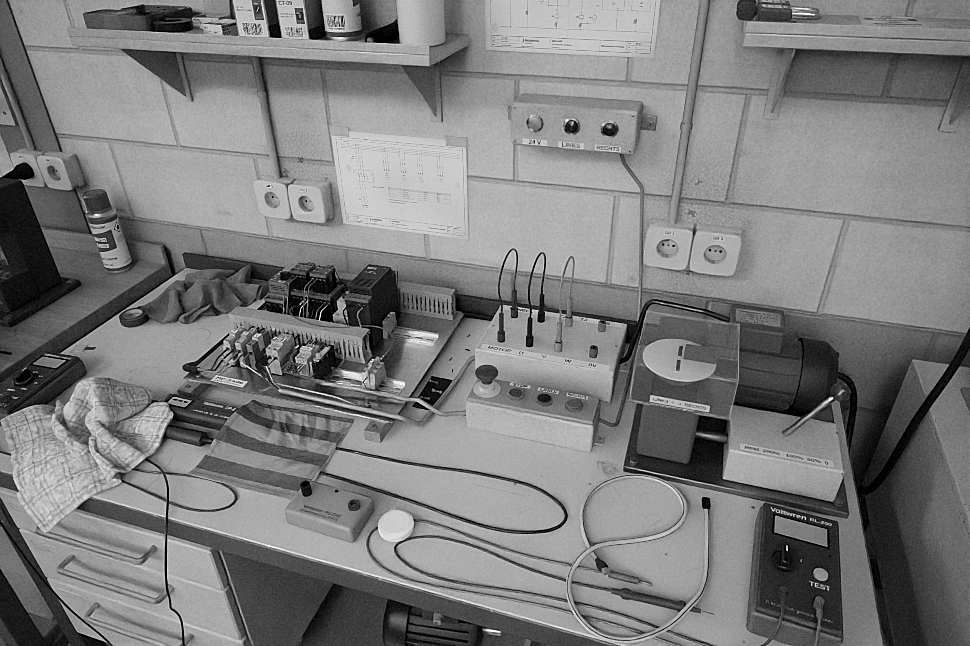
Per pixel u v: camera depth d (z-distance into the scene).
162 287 1.617
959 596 0.858
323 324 1.308
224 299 1.532
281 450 1.132
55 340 1.445
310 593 1.452
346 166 1.434
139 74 1.479
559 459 1.110
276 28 1.185
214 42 1.167
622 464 1.098
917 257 1.175
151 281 1.680
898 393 1.202
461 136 1.321
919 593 0.978
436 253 1.482
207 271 1.601
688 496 1.039
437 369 1.324
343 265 1.579
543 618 0.868
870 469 1.287
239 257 1.668
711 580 0.912
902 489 1.109
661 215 1.279
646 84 1.166
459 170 1.357
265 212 1.512
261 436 1.155
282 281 1.383
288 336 1.286
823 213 1.186
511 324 1.328
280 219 1.567
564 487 1.058
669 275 1.338
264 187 1.476
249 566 1.205
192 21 1.332
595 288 1.403
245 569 1.194
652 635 0.836
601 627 0.856
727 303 1.329
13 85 1.599
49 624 1.868
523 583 0.912
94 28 1.251
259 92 1.385
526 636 0.884
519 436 1.149
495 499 1.039
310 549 0.964
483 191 1.368
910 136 1.083
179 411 1.186
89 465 1.091
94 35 1.235
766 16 0.968
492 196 1.368
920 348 1.256
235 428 1.155
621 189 1.277
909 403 1.141
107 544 1.186
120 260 1.668
